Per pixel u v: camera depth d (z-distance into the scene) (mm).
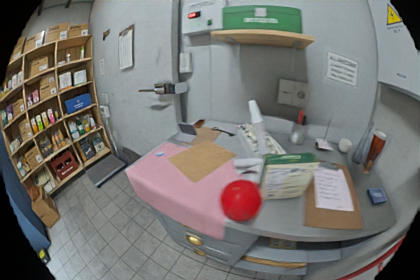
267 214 274
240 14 361
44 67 504
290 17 299
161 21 599
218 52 656
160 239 838
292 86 545
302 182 272
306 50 472
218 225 277
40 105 688
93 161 1479
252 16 349
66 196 877
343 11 253
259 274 558
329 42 394
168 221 545
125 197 1188
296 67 532
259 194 233
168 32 618
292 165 251
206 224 298
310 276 349
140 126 1061
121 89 993
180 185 364
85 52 1190
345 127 514
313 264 404
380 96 303
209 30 571
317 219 225
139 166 427
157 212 524
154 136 1026
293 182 275
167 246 788
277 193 298
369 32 212
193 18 558
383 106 285
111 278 331
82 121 1399
